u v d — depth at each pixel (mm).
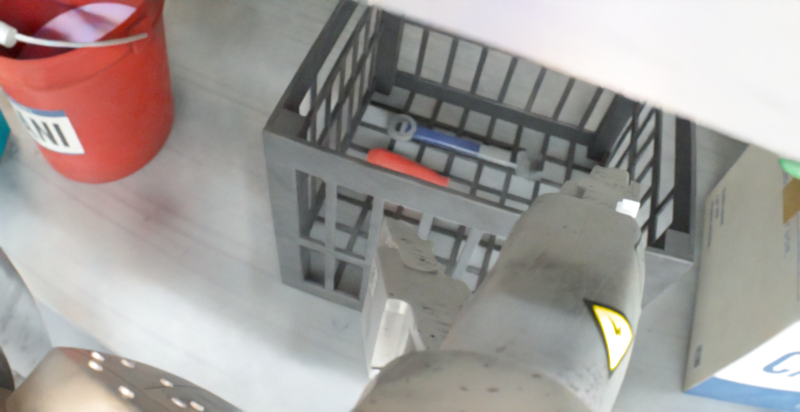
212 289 614
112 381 165
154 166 701
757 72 50
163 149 720
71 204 638
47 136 578
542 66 760
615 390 114
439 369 93
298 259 574
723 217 717
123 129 622
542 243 138
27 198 625
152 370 217
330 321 618
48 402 142
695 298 699
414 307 147
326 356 590
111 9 718
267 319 605
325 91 568
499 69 911
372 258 528
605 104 900
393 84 848
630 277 130
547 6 53
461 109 848
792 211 538
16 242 582
